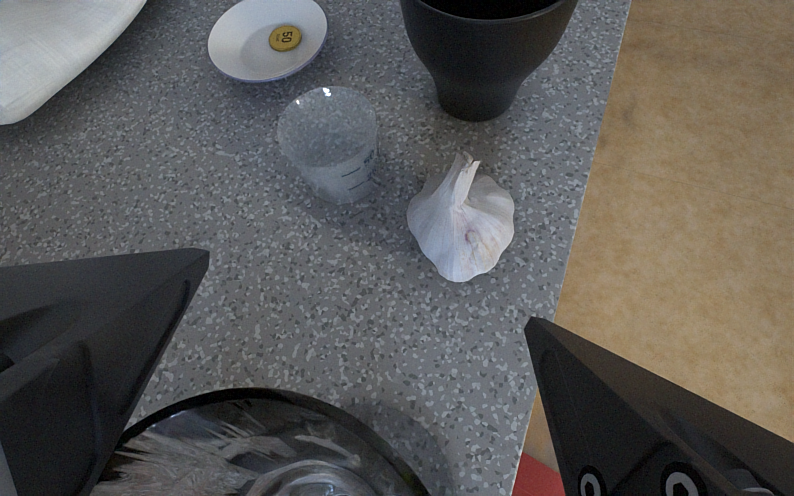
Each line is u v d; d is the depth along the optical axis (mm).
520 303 234
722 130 1271
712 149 1250
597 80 288
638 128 1300
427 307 238
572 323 1096
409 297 241
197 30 344
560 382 97
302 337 238
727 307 1075
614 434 77
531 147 272
